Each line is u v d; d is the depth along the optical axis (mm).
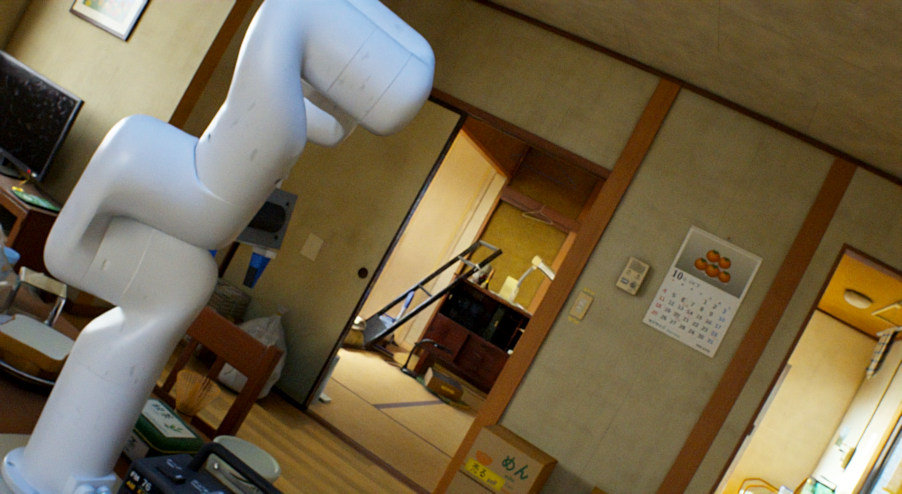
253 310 4160
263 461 1056
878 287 5244
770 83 3057
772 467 7280
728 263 3407
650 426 3400
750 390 3277
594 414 3488
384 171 4046
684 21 2953
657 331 3461
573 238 7346
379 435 4297
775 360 3264
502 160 7266
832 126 3105
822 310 7356
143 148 649
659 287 3490
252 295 4178
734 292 3378
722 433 3285
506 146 7182
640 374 3453
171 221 681
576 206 7426
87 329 748
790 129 3395
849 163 3294
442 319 6706
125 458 959
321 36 660
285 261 4146
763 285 3344
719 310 3386
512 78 3890
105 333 733
